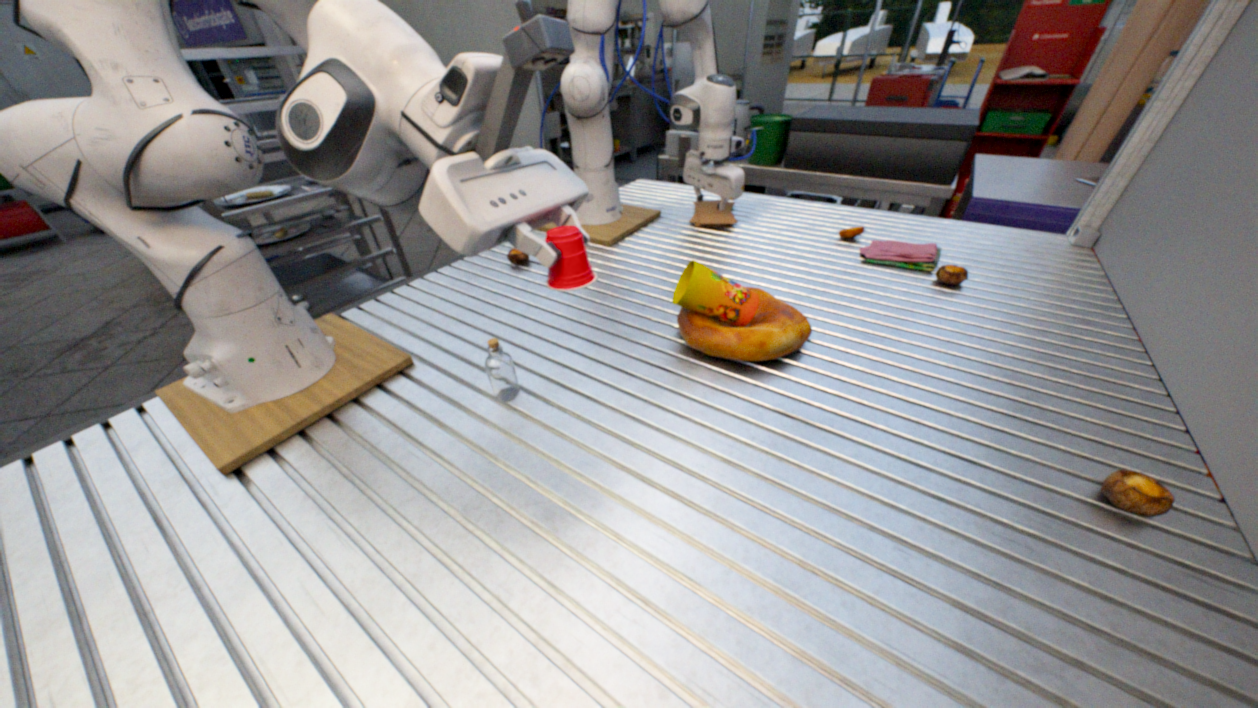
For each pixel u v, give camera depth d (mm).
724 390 623
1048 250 957
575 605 398
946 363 649
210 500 514
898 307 790
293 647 371
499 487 498
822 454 518
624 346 721
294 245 1572
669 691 335
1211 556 400
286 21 445
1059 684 328
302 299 1868
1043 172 1524
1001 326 722
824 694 329
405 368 696
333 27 374
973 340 693
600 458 542
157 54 443
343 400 625
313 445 581
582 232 448
